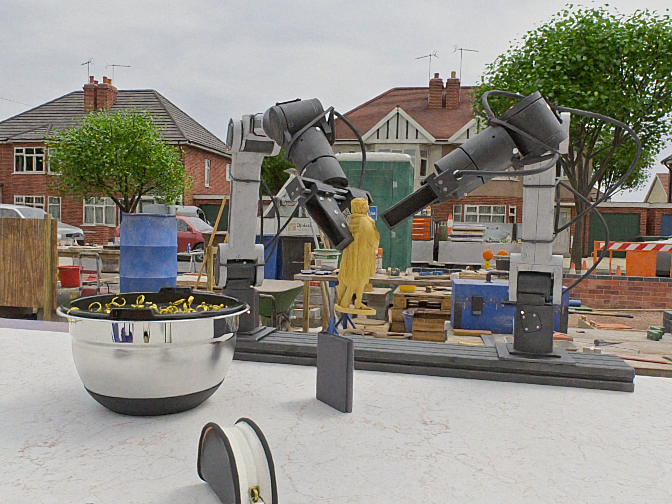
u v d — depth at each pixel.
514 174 0.641
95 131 18.430
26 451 0.669
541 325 1.037
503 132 0.707
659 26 15.366
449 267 11.168
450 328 2.335
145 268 4.861
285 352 1.121
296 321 6.702
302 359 1.107
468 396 0.935
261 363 1.116
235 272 1.159
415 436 0.750
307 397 0.905
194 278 7.034
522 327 1.051
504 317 2.244
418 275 4.856
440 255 11.075
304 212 13.751
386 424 0.792
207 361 0.793
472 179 0.715
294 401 0.883
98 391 0.777
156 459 0.656
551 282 1.045
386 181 8.312
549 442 0.742
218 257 1.159
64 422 0.767
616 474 0.650
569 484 0.621
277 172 45.054
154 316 0.734
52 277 4.988
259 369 1.070
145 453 0.672
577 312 8.364
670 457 0.704
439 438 0.745
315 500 0.569
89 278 8.087
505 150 0.706
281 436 0.737
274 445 0.706
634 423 0.826
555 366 1.009
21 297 5.053
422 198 0.736
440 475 0.634
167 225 4.954
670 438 0.770
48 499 0.557
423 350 1.085
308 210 0.747
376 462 0.664
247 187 1.130
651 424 0.824
